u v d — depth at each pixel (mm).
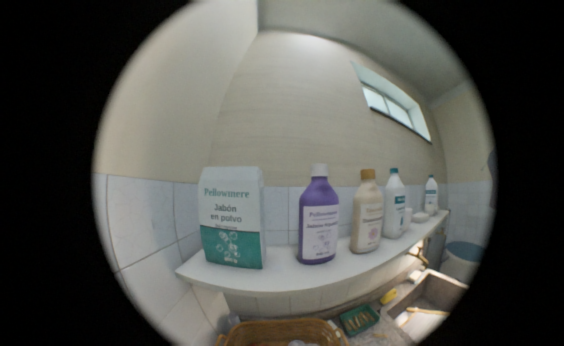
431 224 266
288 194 363
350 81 470
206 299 176
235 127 352
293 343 174
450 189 658
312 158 384
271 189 355
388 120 487
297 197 365
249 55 392
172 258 127
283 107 386
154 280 61
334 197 251
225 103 352
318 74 436
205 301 167
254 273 185
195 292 150
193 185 249
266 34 435
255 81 380
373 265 182
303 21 383
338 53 505
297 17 349
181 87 134
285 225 351
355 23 320
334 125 412
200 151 275
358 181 406
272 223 345
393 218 285
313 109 405
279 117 380
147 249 74
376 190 263
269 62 403
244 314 275
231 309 269
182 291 112
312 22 387
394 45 369
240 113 359
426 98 748
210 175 209
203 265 165
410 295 275
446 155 707
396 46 368
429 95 672
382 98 762
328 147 398
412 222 360
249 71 381
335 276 176
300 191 368
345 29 400
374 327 180
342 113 427
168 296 71
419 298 270
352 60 519
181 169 198
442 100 558
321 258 229
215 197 204
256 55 398
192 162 241
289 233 350
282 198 357
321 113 409
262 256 210
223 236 198
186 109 177
